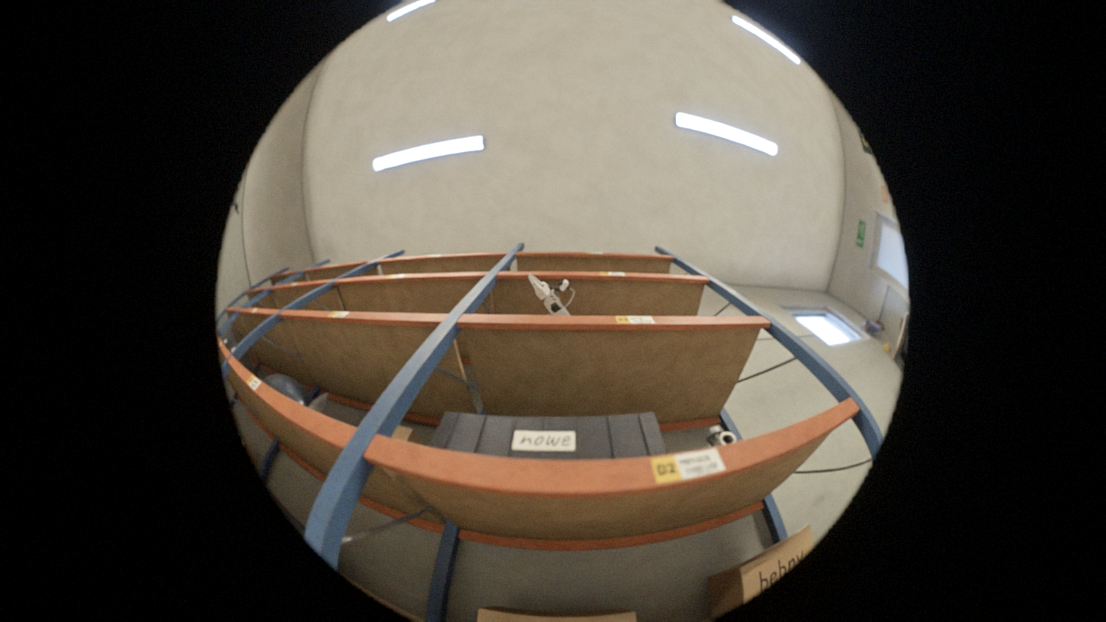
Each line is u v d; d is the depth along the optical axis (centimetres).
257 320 65.5
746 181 191.6
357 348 68.0
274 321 57.0
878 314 133.3
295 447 40.3
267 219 133.7
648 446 33.0
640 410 77.4
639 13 112.6
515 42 137.4
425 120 171.0
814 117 131.1
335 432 24.7
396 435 49.9
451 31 121.9
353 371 73.6
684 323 58.5
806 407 78.8
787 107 138.7
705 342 64.4
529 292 101.2
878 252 129.1
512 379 71.0
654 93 160.8
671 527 44.1
